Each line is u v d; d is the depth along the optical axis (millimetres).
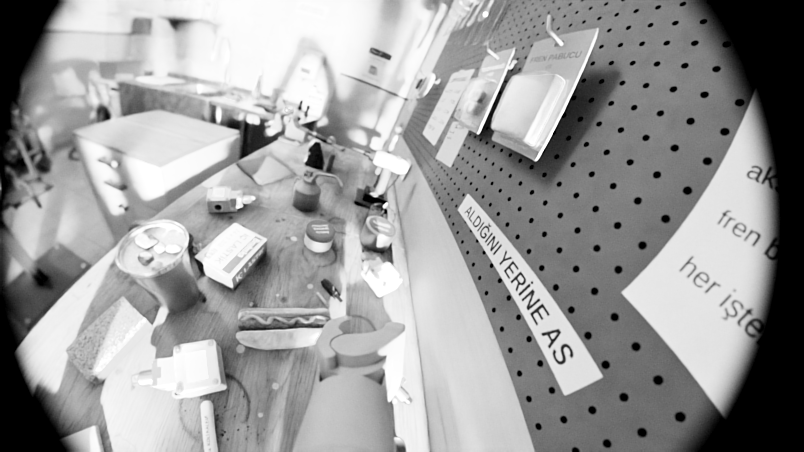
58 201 536
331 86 1536
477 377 202
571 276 131
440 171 468
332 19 1202
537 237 179
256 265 347
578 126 150
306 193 507
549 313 139
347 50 1363
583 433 67
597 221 120
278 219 473
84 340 87
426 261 448
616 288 93
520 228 204
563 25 165
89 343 89
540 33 210
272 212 483
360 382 120
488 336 217
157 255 165
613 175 112
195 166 742
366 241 523
